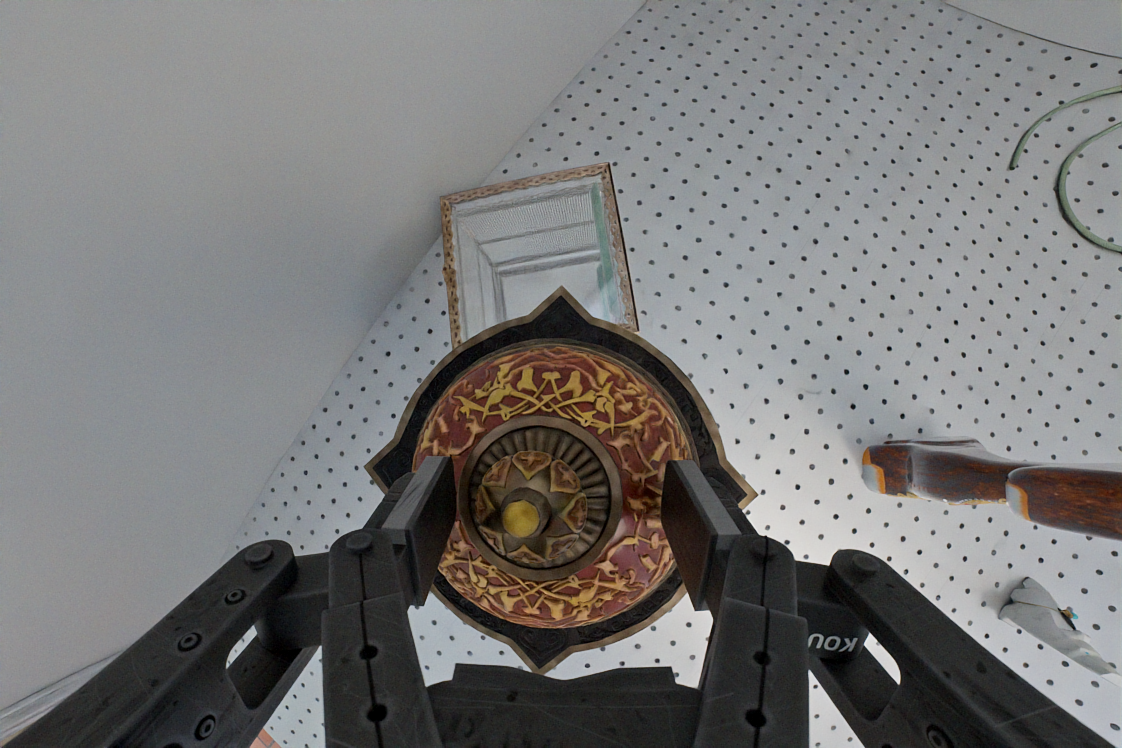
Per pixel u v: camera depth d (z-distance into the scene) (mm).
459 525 125
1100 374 340
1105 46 364
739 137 422
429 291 456
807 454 383
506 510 91
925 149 388
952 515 353
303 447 463
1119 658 316
